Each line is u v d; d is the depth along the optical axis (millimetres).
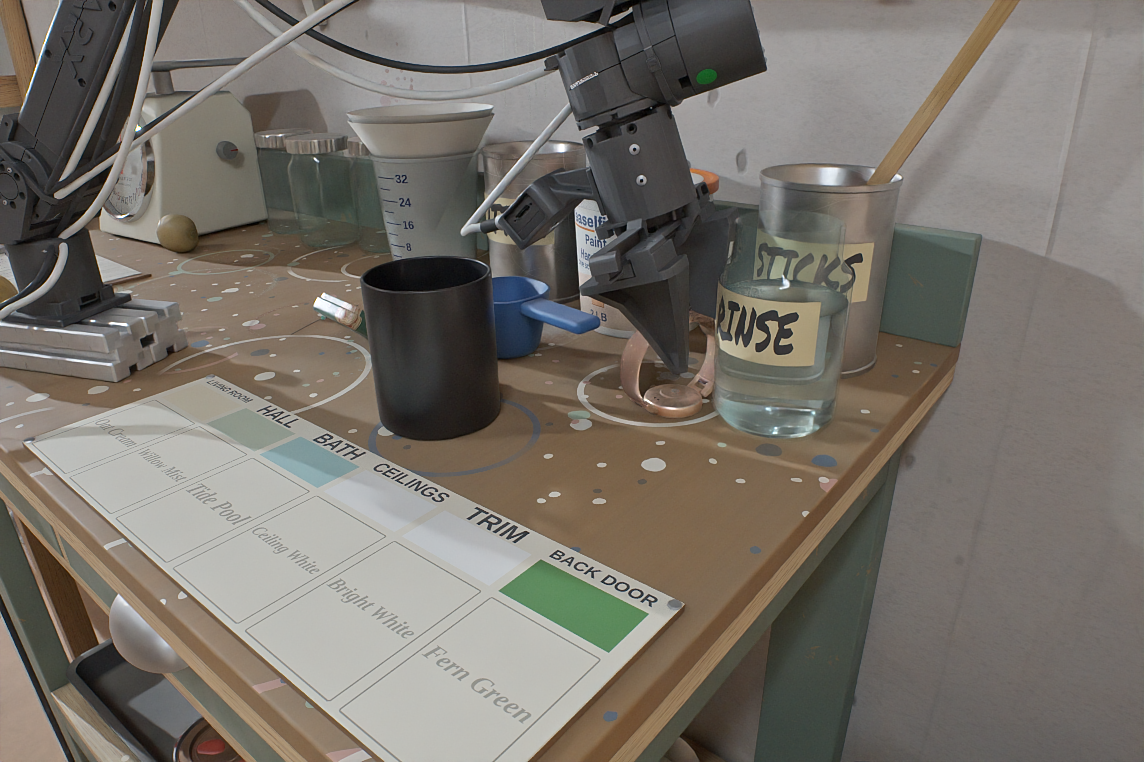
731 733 958
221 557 368
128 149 489
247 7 455
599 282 416
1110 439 572
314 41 1023
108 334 565
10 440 495
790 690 809
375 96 981
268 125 1163
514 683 293
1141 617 598
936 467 670
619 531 390
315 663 304
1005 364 604
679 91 426
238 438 481
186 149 969
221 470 445
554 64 439
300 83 1075
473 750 265
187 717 1043
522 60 482
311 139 881
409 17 894
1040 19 511
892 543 723
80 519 409
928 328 612
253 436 483
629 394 501
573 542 383
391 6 907
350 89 1008
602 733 276
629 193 445
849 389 539
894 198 517
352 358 612
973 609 691
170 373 593
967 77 552
